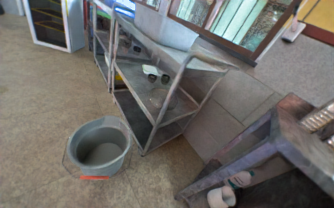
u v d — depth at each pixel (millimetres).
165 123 612
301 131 393
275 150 299
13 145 581
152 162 883
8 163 517
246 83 722
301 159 248
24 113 732
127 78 810
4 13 1511
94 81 1316
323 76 479
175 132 1047
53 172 586
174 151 1049
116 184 679
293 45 536
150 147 823
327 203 341
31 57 1157
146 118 1029
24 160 561
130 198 655
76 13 1427
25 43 1283
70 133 782
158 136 931
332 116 379
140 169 807
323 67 474
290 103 566
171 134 1008
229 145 832
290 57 552
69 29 1374
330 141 399
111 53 955
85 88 1172
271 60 611
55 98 932
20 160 552
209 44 859
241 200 741
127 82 747
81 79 1247
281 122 364
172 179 846
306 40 499
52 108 856
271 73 621
